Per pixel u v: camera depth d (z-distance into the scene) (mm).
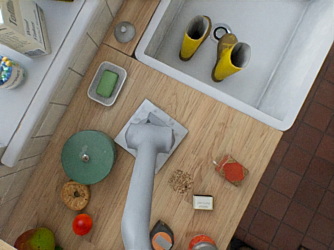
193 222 683
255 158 685
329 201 1493
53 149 728
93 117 727
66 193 689
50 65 543
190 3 990
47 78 539
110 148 649
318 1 875
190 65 969
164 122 697
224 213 679
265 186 1527
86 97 734
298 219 1498
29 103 538
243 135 692
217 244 674
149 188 417
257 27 962
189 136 703
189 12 987
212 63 964
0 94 544
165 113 699
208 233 678
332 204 1491
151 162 479
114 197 704
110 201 704
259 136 688
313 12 869
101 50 742
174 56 977
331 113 1534
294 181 1517
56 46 543
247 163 685
